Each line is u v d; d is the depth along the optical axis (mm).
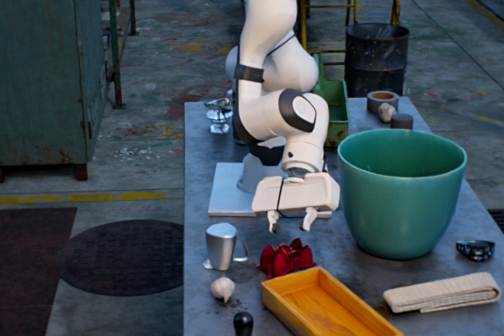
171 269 3781
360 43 4946
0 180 4597
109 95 5878
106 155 4939
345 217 2132
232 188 2445
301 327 1785
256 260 2108
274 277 2021
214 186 2458
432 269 2065
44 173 4718
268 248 2057
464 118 5444
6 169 4769
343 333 1809
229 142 2793
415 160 2233
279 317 1867
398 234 2028
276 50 2227
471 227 2257
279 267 2013
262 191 1962
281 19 1939
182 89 5983
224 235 2025
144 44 7001
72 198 4431
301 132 1932
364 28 5223
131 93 5913
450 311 1902
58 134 4507
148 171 4734
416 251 2073
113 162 4848
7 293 3612
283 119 1894
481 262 2094
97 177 4667
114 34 5459
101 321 3427
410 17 7742
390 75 4992
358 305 1845
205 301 1944
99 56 5110
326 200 1851
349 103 3121
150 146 5056
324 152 2714
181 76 6245
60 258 3874
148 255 3894
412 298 1880
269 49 2011
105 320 3434
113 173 4713
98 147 5047
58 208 4326
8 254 3909
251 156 2397
